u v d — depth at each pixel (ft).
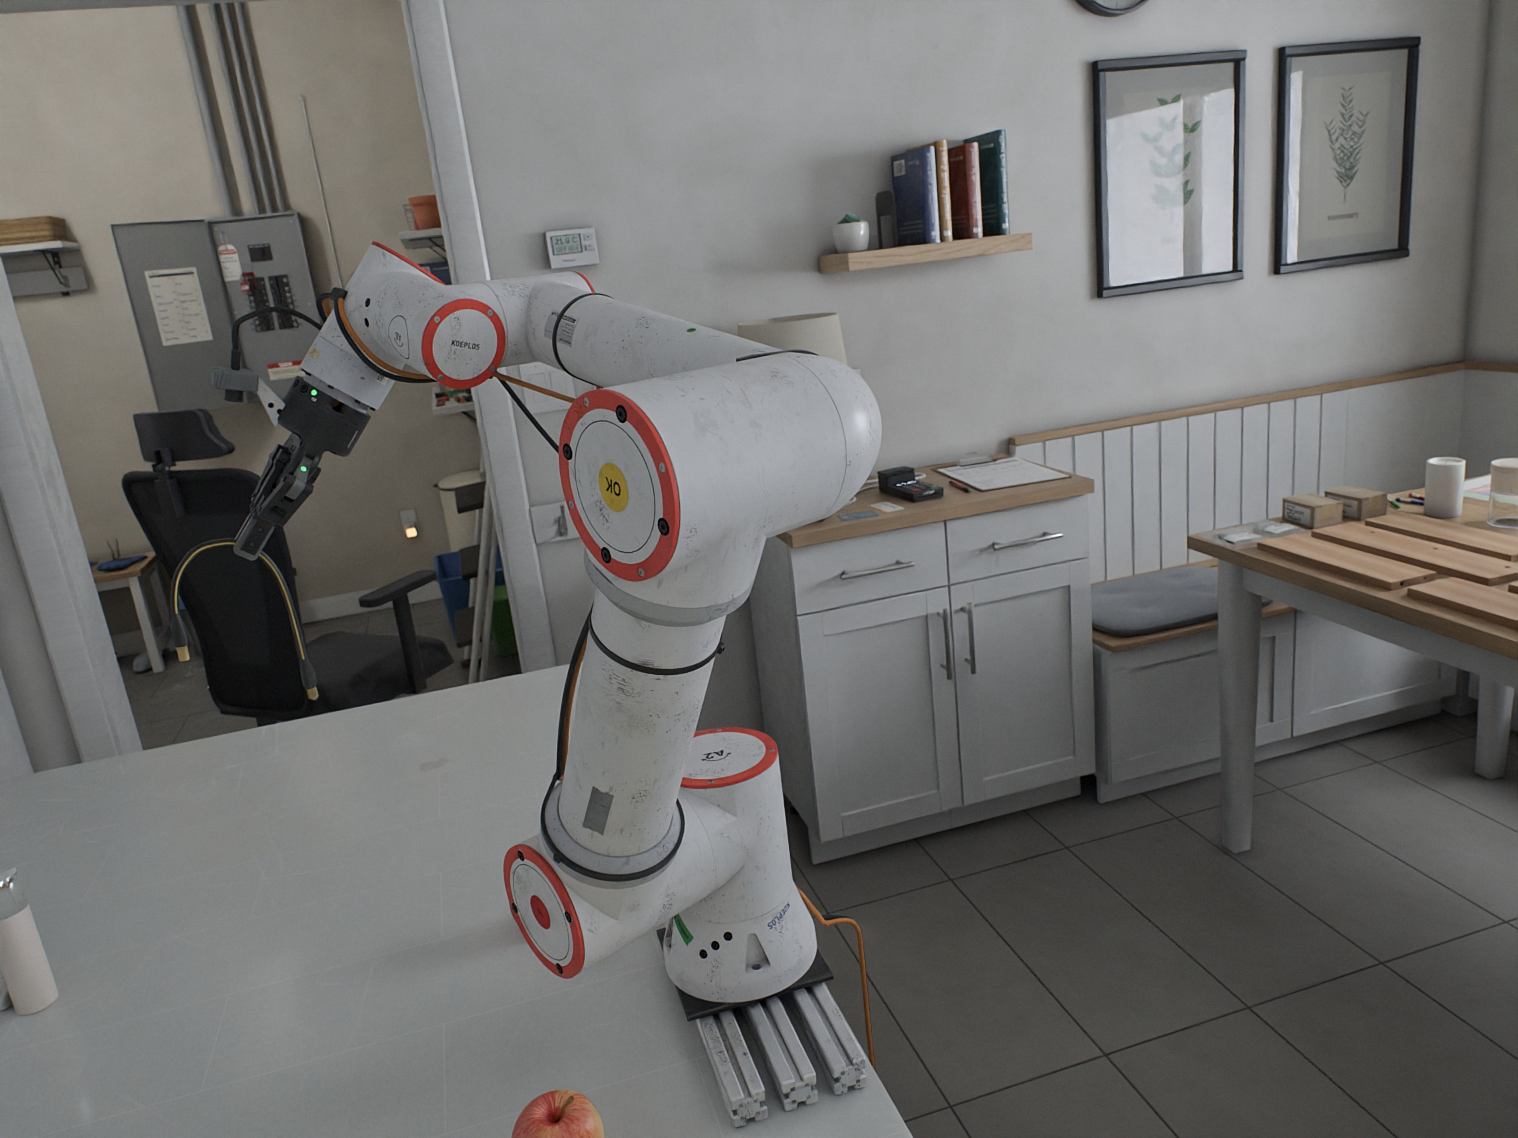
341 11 14.906
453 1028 3.394
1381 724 9.624
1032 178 8.846
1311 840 8.097
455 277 7.772
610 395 1.996
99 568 14.607
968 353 9.047
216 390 15.066
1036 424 9.385
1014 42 8.537
